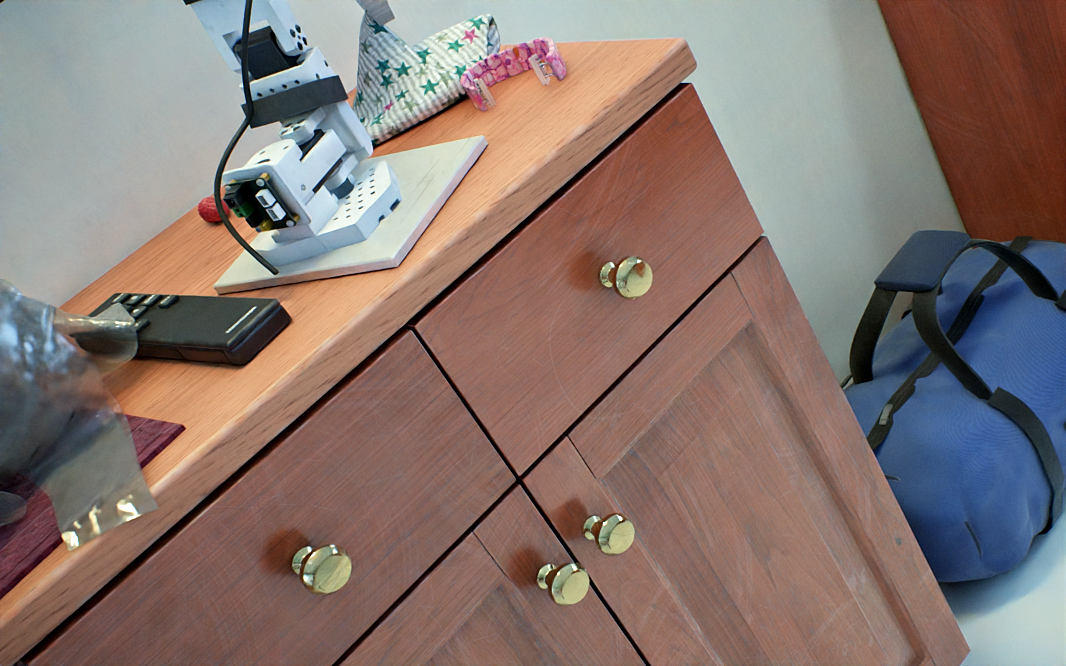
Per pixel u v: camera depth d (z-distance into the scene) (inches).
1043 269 63.84
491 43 44.37
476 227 36.42
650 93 39.83
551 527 40.08
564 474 39.81
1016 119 67.26
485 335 37.15
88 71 42.91
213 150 45.96
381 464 35.53
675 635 43.99
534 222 37.71
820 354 46.77
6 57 41.28
